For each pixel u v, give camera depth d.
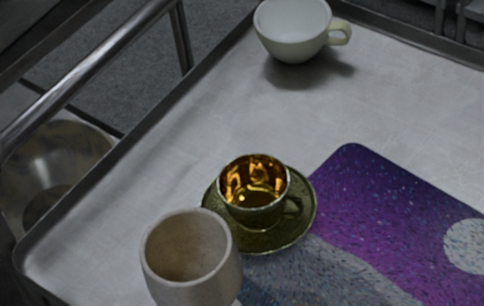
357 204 0.944
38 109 0.882
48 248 0.950
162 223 0.775
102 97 2.279
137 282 0.909
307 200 0.942
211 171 0.998
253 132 1.031
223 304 0.761
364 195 0.951
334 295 0.873
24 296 0.998
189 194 0.979
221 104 1.066
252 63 1.108
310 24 1.115
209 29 2.412
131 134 1.021
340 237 0.918
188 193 0.980
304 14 1.114
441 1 2.169
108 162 1.005
